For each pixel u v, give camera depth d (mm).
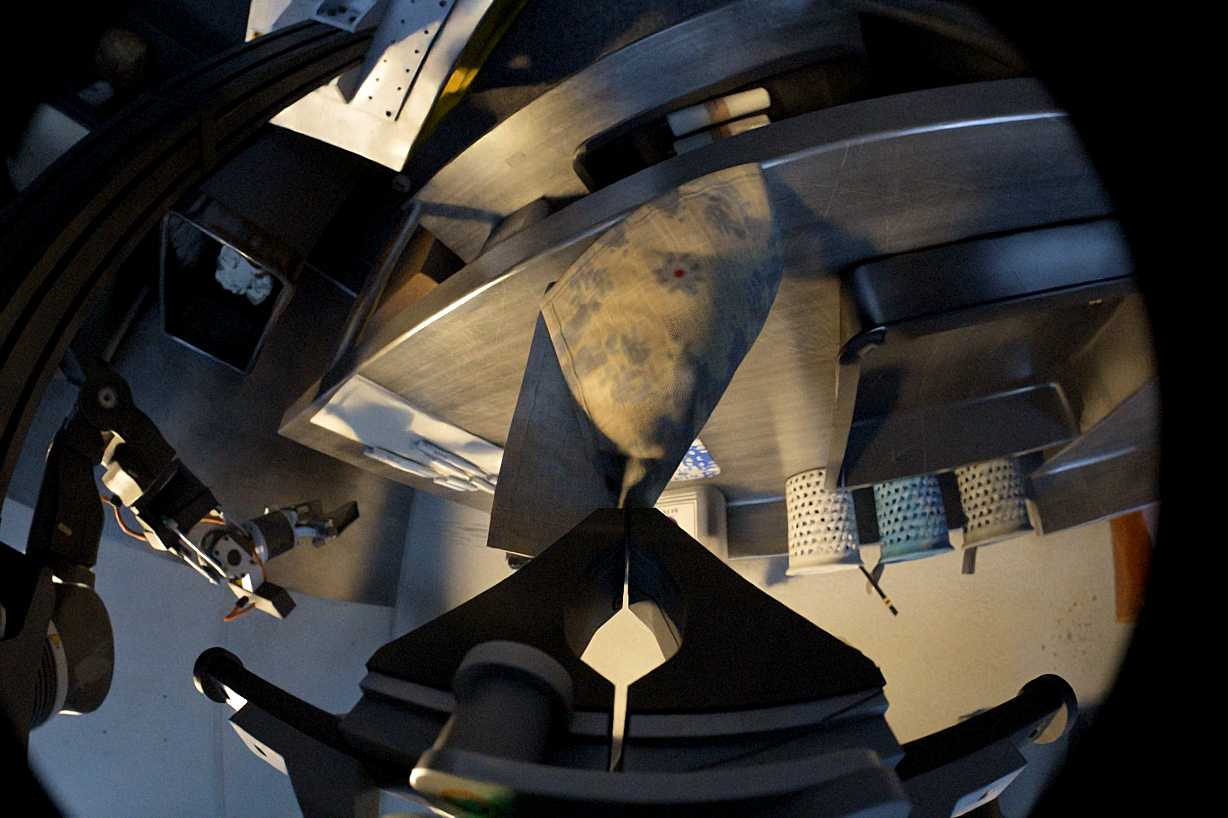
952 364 183
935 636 320
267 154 441
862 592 427
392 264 636
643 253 132
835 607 447
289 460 897
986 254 86
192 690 515
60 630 86
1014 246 74
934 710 270
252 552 334
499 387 314
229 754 519
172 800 332
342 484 1027
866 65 224
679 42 353
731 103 415
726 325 121
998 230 83
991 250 84
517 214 699
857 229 126
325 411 383
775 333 211
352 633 946
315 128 359
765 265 125
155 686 439
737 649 50
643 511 113
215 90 115
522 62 563
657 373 122
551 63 563
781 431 335
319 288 1023
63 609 96
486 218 755
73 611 105
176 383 638
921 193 93
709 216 123
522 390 155
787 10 245
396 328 271
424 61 293
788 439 349
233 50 122
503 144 579
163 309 509
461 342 258
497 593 74
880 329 109
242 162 401
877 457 271
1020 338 130
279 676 723
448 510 1102
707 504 487
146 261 495
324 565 927
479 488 628
